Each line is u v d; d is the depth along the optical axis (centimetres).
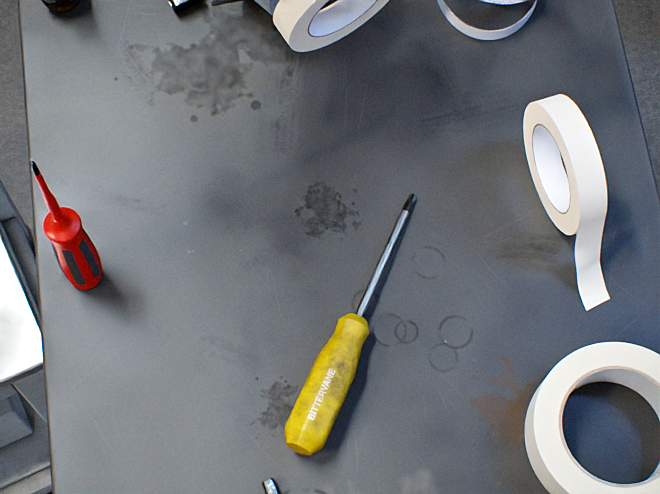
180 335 90.7
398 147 95.6
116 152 95.0
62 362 89.8
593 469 88.3
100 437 88.2
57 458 87.7
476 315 91.6
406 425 89.0
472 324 91.4
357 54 98.0
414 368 90.3
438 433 88.8
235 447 88.2
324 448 88.3
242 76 97.2
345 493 87.4
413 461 88.2
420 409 89.3
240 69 97.4
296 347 90.6
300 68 97.6
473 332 91.2
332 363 87.1
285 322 91.1
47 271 91.9
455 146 95.8
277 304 91.5
